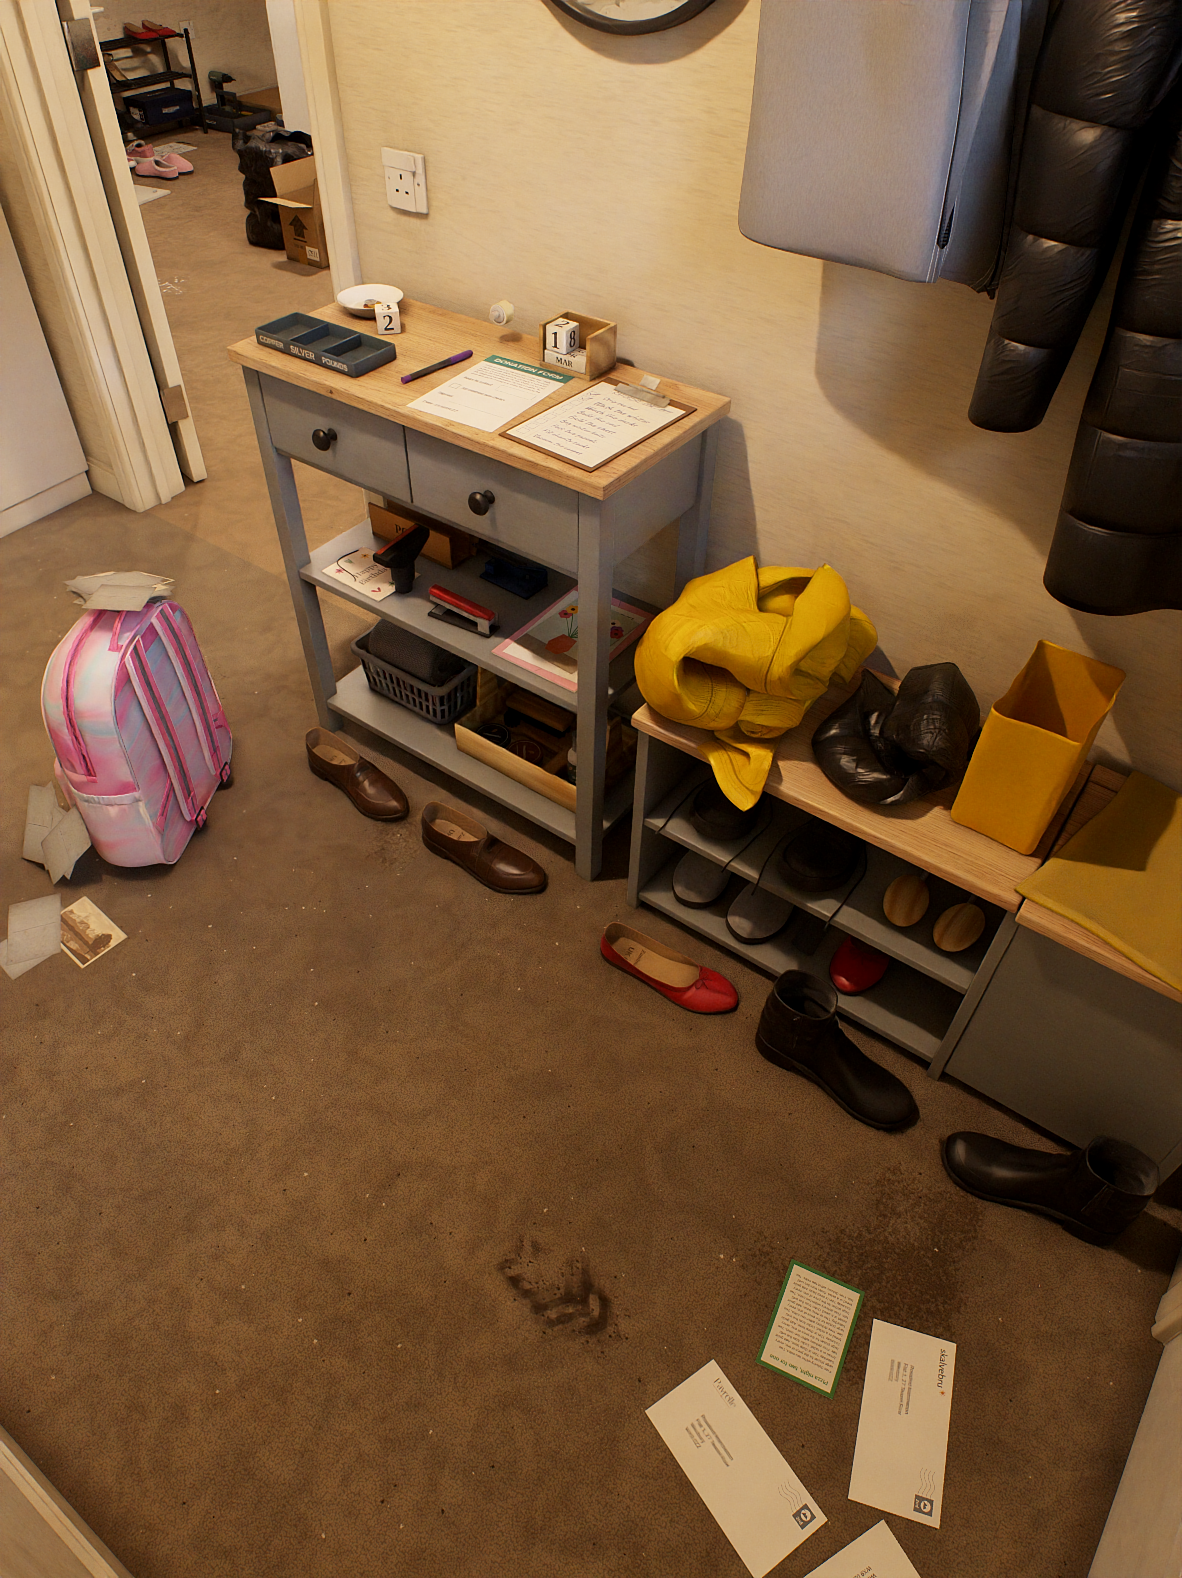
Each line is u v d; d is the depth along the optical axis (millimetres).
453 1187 1476
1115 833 1362
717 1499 1208
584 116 1373
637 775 1607
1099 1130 1450
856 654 1514
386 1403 1277
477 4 1365
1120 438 1079
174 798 1854
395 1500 1202
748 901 1729
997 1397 1289
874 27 999
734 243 1356
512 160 1478
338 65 1555
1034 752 1237
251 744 2116
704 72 1246
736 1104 1575
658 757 1605
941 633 1518
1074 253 992
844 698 1553
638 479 1398
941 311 1250
